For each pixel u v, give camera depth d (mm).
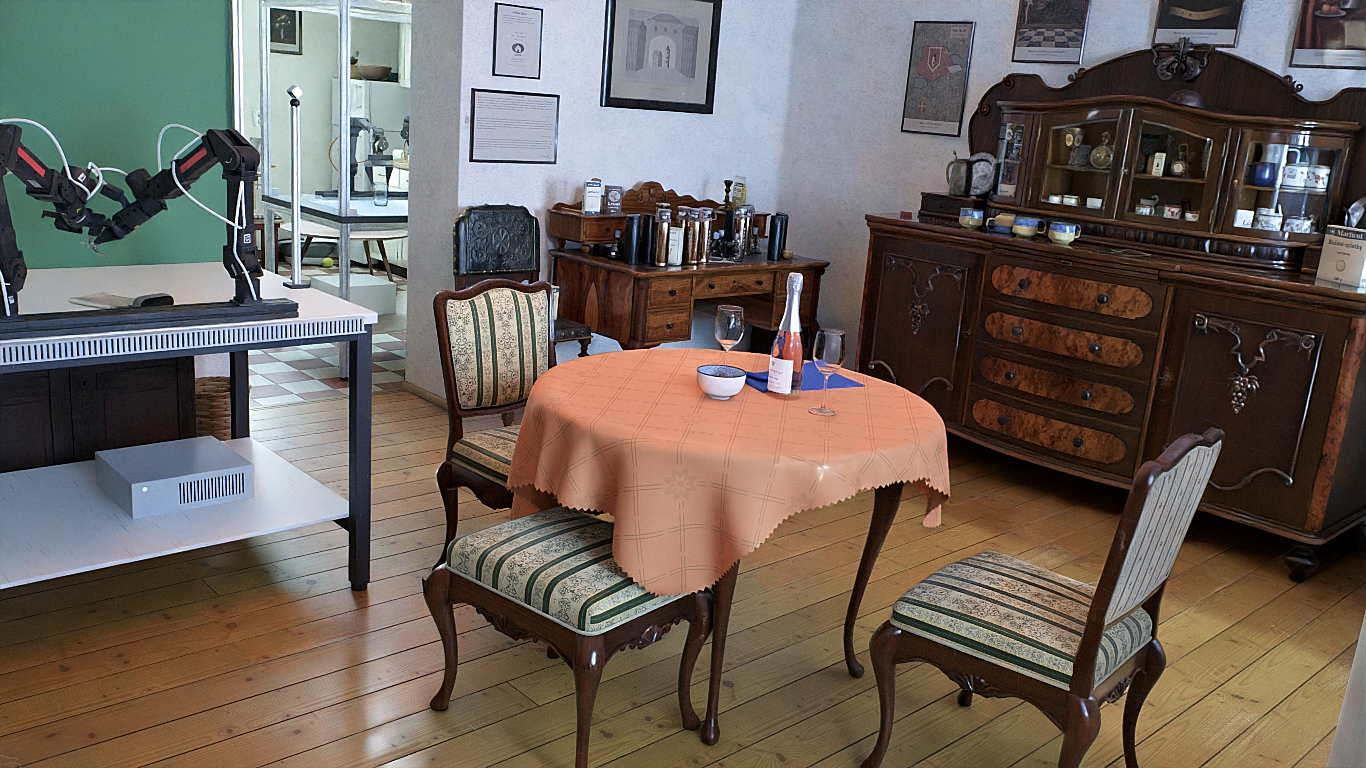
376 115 8622
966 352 4823
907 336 5037
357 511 3253
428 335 5297
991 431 4724
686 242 5186
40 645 2879
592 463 2529
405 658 2959
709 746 2667
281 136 8796
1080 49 4940
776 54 6108
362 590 3327
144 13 3412
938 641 2439
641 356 3226
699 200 5972
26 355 2528
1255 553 4217
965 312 4805
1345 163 4157
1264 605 3753
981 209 5143
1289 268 4150
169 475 3183
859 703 2916
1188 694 3102
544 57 5108
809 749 2688
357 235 7442
